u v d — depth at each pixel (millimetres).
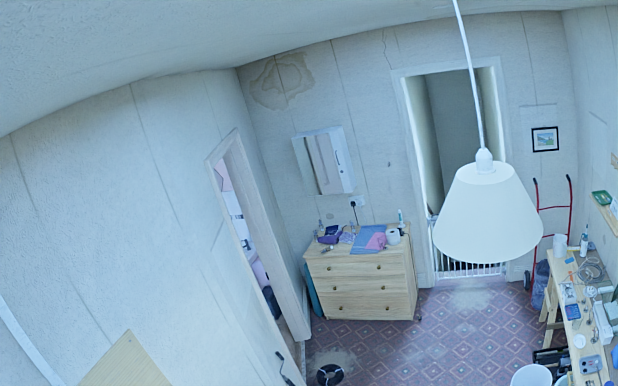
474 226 612
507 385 2100
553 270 2034
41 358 647
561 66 2173
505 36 2260
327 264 3129
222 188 3432
